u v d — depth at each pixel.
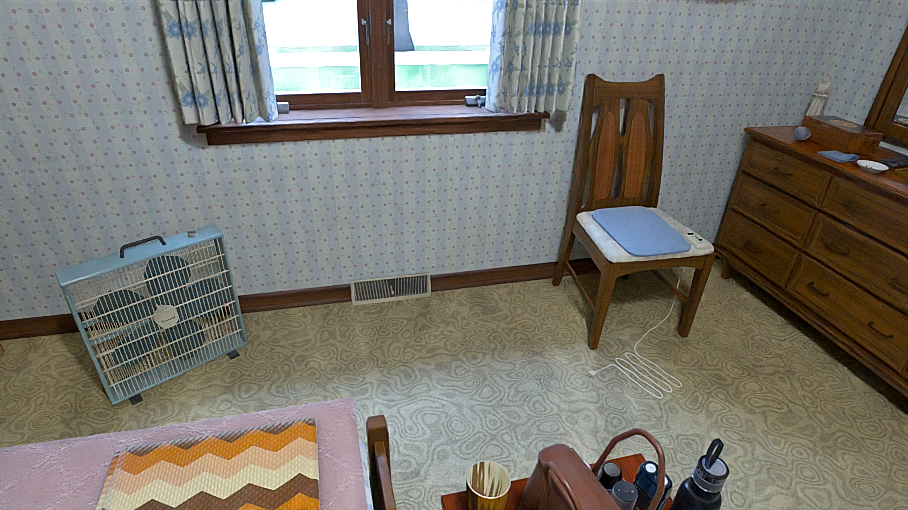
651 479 0.901
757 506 1.561
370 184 2.205
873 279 1.910
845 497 1.589
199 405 1.853
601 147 2.238
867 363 1.941
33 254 1.994
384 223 2.316
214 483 0.871
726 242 2.643
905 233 1.779
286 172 2.088
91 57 1.714
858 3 2.290
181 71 1.660
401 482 1.609
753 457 1.723
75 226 1.983
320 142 2.061
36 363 2.004
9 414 1.773
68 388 1.896
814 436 1.807
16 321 2.106
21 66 1.673
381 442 1.179
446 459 1.690
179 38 1.623
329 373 2.023
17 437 1.689
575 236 2.389
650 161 2.310
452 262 2.514
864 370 2.121
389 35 2.080
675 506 0.839
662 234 2.095
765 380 2.057
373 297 2.482
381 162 2.168
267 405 1.867
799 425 1.851
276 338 2.197
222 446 0.938
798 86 2.493
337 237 2.293
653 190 2.353
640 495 0.924
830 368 2.128
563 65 1.993
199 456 0.917
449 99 2.276
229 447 0.937
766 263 2.407
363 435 1.765
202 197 2.053
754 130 2.375
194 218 2.088
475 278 2.583
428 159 2.213
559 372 2.069
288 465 0.907
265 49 1.718
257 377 1.989
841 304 2.050
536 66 1.925
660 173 2.324
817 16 2.321
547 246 2.608
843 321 2.048
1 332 2.109
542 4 1.820
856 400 1.966
